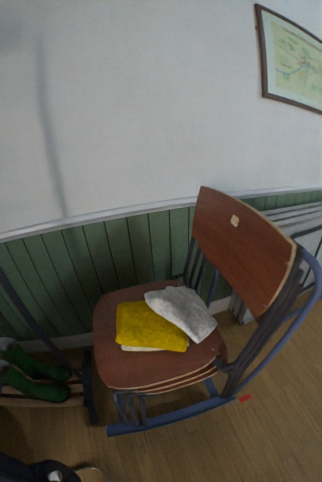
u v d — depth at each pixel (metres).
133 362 0.482
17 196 0.657
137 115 0.654
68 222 0.752
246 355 0.441
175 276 0.810
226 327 1.277
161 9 0.435
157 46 0.526
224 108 0.718
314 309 1.263
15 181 0.628
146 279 1.045
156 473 0.497
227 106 0.716
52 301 0.945
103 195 0.772
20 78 0.446
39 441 0.567
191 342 0.531
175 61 0.573
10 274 0.795
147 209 0.829
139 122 0.669
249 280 0.428
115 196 0.789
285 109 0.778
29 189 0.663
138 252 0.947
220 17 0.484
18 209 0.682
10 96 0.467
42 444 0.556
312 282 1.353
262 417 0.694
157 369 0.461
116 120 0.643
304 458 0.401
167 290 0.649
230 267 0.507
